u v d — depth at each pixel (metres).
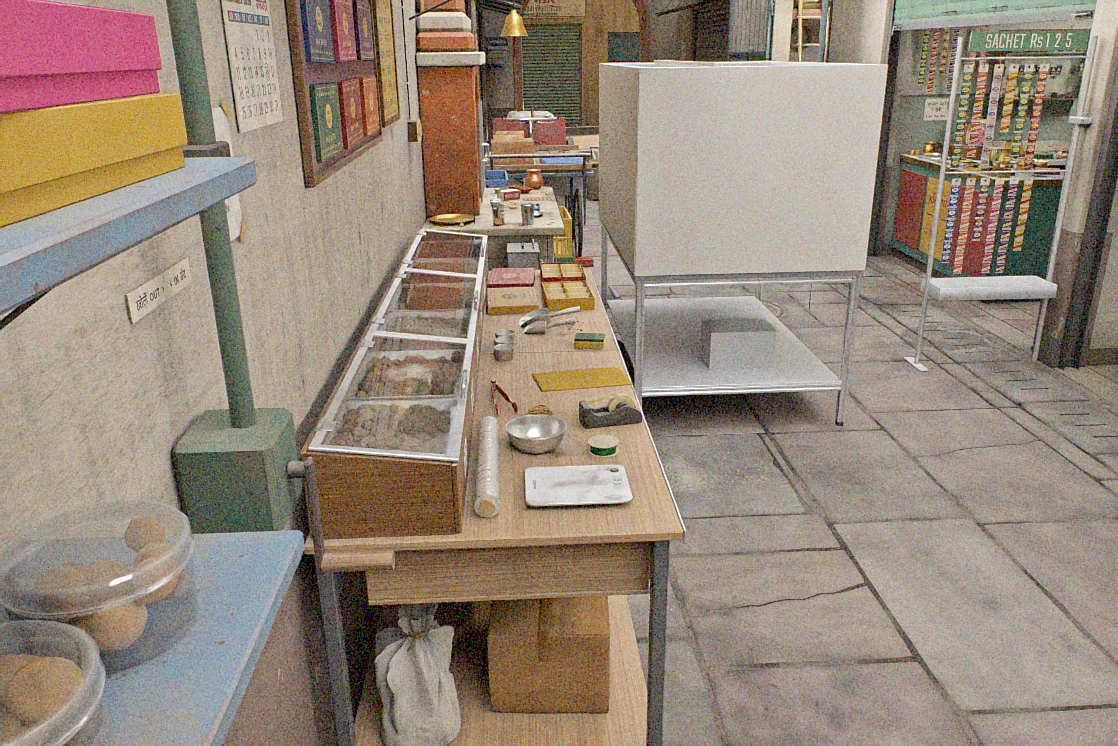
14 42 0.400
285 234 1.715
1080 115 4.470
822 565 3.015
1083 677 2.465
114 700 0.583
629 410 2.160
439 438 1.789
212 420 1.183
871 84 3.576
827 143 3.648
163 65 1.136
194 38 0.995
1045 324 4.890
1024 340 5.296
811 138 3.638
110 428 0.961
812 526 3.263
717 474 3.671
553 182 7.583
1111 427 4.078
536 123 9.633
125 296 1.007
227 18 1.381
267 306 1.576
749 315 5.061
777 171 3.677
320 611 1.915
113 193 0.499
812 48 10.818
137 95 0.558
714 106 3.570
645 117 3.569
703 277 3.823
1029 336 5.370
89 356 0.919
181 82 1.007
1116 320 4.776
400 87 3.549
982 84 4.401
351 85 2.317
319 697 1.881
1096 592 2.849
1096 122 4.412
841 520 3.308
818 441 3.972
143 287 1.045
